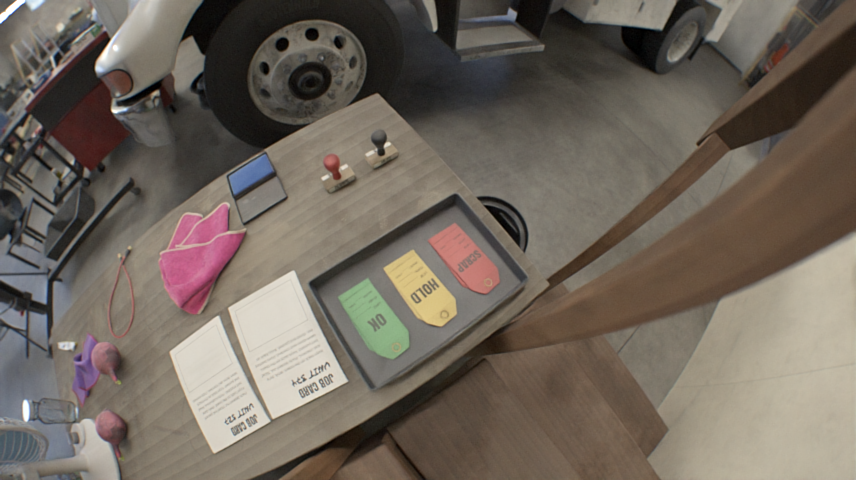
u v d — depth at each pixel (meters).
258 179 0.541
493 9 1.564
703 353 1.093
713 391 0.802
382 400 0.394
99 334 0.373
